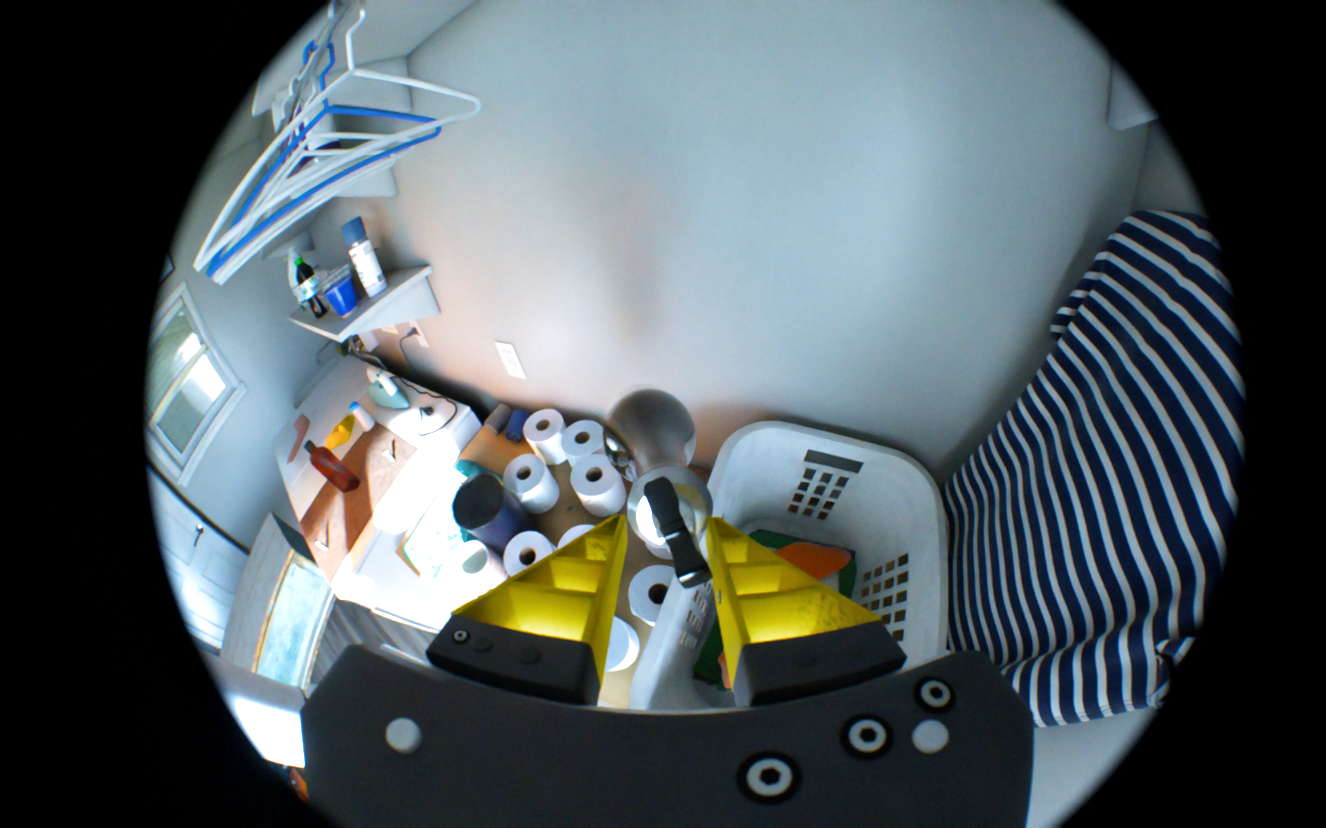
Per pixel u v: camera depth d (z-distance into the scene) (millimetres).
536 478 650
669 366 591
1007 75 97
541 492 658
